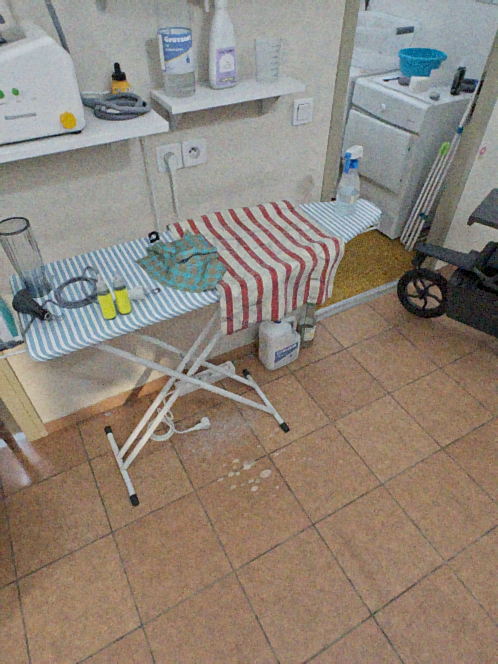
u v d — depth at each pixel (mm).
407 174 2640
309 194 1782
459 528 1615
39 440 1877
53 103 933
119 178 1363
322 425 1931
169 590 1469
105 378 1869
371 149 2756
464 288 1997
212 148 1452
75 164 1275
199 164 1465
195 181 1497
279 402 2020
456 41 2775
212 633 1383
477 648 1356
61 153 1239
